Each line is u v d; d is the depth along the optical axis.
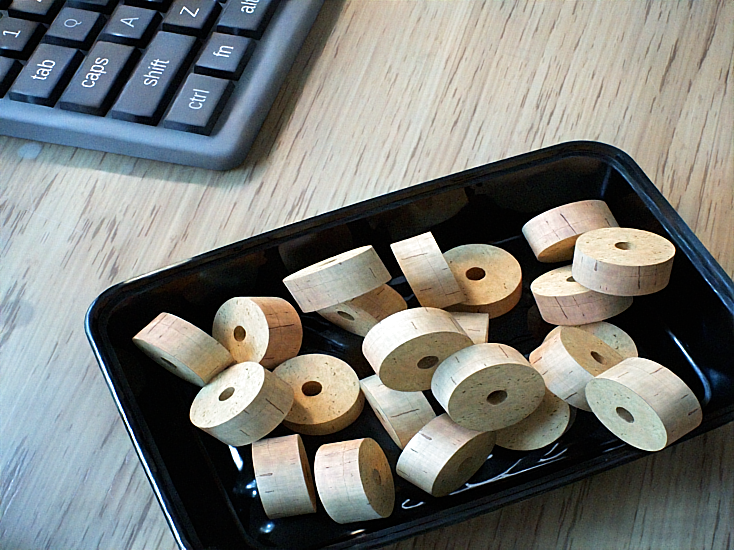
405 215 0.378
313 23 0.462
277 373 0.365
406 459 0.333
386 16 0.461
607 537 0.347
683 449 0.359
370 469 0.336
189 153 0.418
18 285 0.409
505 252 0.383
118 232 0.417
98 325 0.358
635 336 0.377
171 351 0.349
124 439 0.375
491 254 0.383
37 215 0.424
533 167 0.377
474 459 0.343
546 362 0.334
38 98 0.426
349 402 0.356
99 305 0.359
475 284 0.377
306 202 0.418
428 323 0.325
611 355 0.346
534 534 0.349
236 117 0.424
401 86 0.442
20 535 0.361
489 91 0.437
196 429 0.374
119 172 0.431
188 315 0.381
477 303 0.372
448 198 0.377
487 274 0.378
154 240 0.414
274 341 0.359
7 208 0.426
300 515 0.355
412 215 0.379
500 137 0.426
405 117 0.434
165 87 0.425
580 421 0.364
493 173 0.376
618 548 0.345
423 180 0.419
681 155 0.416
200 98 0.421
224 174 0.427
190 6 0.444
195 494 0.341
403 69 0.446
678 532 0.346
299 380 0.362
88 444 0.375
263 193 0.421
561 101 0.432
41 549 0.358
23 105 0.430
